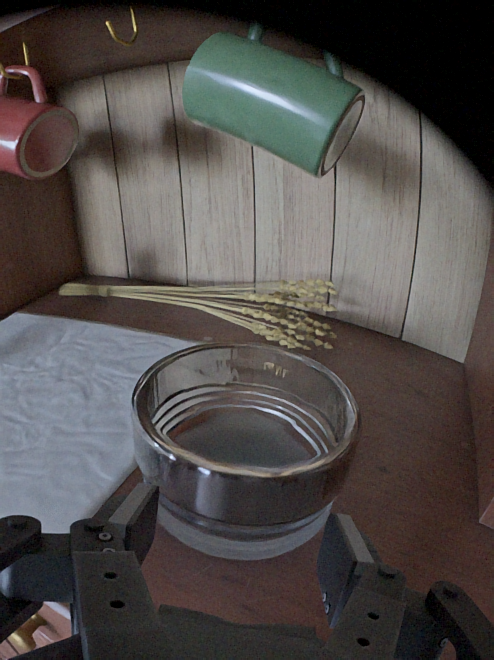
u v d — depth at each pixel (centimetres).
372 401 34.3
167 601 23.1
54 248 60.6
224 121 17.7
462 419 31.2
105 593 6.9
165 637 5.5
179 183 47.5
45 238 58.2
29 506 29.6
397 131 25.7
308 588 22.3
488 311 28.4
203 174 44.6
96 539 9.9
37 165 28.7
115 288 54.7
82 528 10.4
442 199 27.9
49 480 31.3
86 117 46.0
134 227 56.6
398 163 28.6
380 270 39.4
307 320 39.4
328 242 41.5
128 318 51.5
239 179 42.5
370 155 30.1
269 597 22.3
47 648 6.4
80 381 41.0
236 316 49.4
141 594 7.0
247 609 22.0
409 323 41.0
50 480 31.3
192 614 7.6
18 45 21.9
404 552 22.6
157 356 43.1
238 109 16.1
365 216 36.0
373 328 44.9
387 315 42.4
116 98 41.5
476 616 6.5
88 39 23.3
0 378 43.7
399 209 32.5
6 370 44.9
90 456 32.7
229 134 19.1
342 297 45.1
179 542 26.0
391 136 26.6
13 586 10.3
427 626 7.5
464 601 7.1
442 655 17.1
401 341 42.9
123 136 46.0
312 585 22.4
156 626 5.9
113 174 51.6
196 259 54.7
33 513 29.0
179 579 24.1
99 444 33.6
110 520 11.2
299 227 42.5
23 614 10.2
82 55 28.7
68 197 57.8
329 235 40.7
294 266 46.6
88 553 8.2
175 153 44.3
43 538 10.8
